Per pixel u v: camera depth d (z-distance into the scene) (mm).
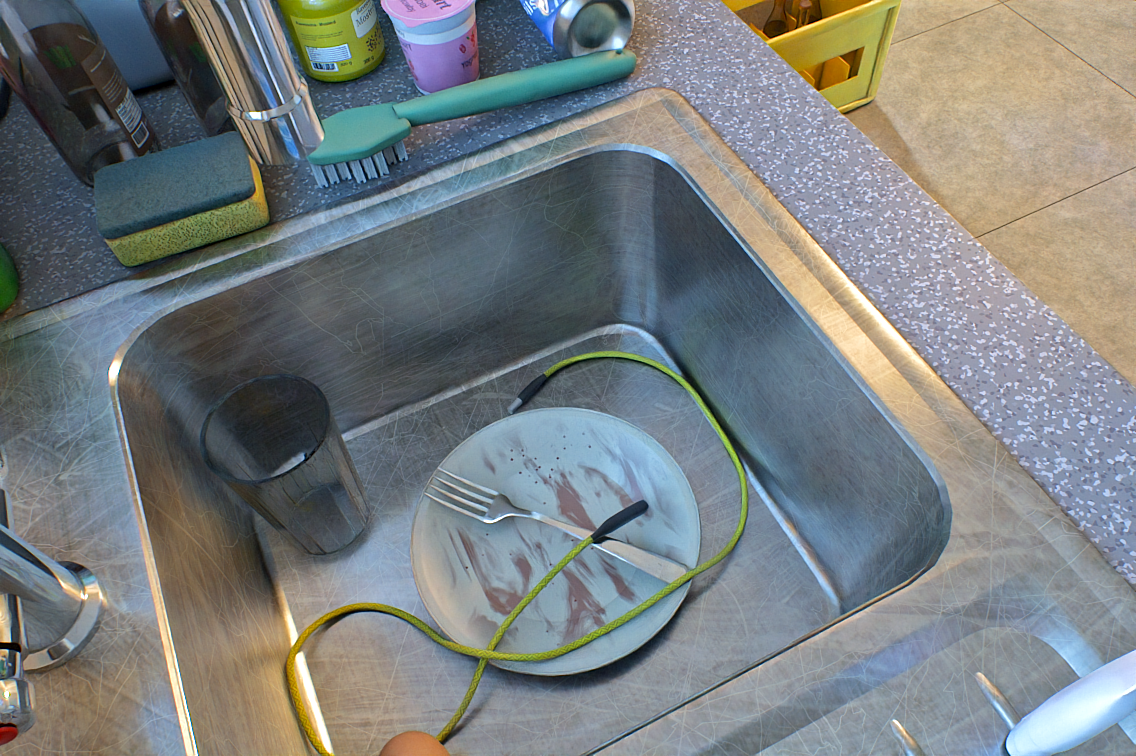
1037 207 1761
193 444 560
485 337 655
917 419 441
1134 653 290
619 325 702
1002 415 442
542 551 592
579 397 669
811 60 1775
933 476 426
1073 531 401
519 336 671
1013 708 365
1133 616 378
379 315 591
